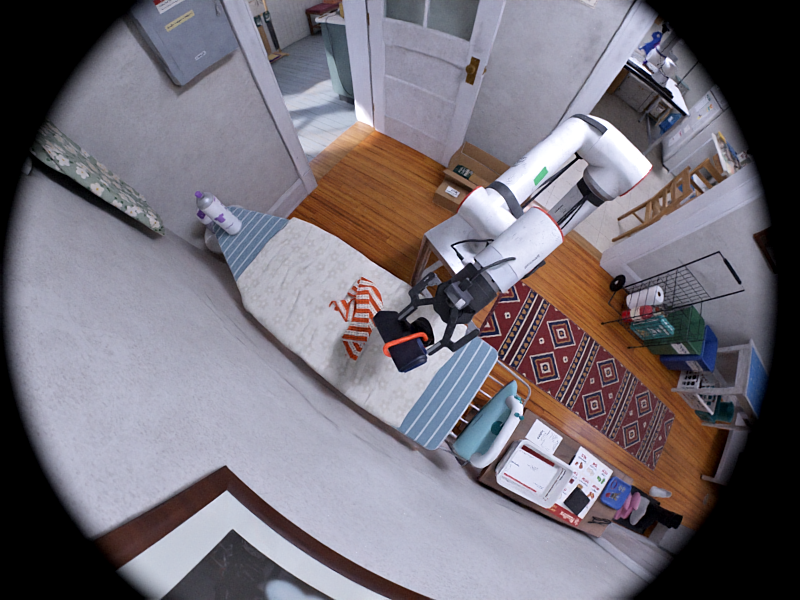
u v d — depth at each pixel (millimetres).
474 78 1096
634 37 465
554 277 1704
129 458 124
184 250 930
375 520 283
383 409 661
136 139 605
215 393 320
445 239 969
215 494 155
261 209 1550
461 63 1056
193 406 255
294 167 1563
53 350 120
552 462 704
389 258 1733
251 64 782
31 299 118
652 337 1296
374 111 1878
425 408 665
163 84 557
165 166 793
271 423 367
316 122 2103
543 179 445
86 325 184
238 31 616
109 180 476
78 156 350
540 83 980
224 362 431
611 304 1649
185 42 470
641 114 2458
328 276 757
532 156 435
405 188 1880
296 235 793
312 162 1954
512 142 1454
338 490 309
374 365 693
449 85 1245
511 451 700
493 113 1348
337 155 1969
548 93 1000
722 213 665
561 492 618
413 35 1037
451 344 412
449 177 1767
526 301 1652
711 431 1276
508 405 596
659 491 1139
